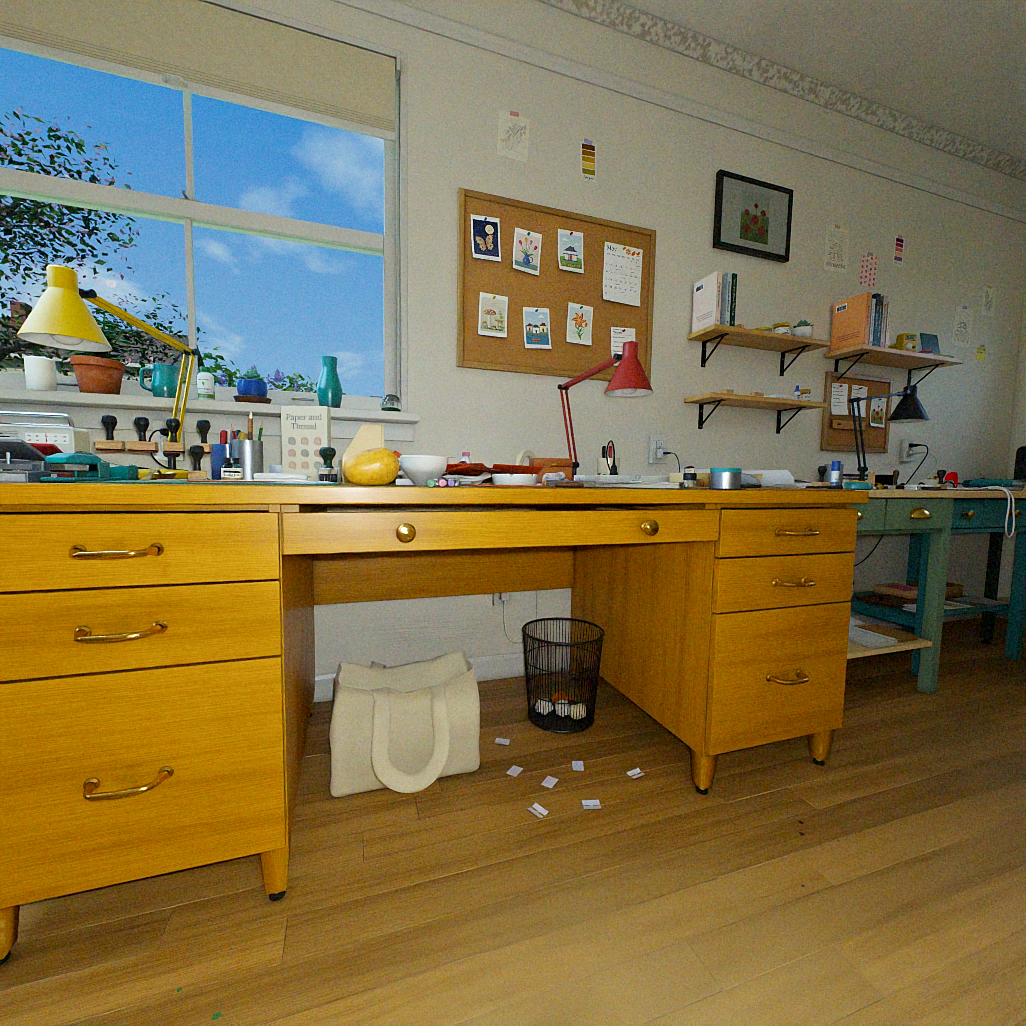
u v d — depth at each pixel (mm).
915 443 2491
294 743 953
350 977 726
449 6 1576
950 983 731
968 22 1771
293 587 966
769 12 1746
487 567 1671
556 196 1748
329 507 1277
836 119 2146
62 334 954
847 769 1276
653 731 1454
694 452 2039
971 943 796
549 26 1690
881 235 2293
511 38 1650
